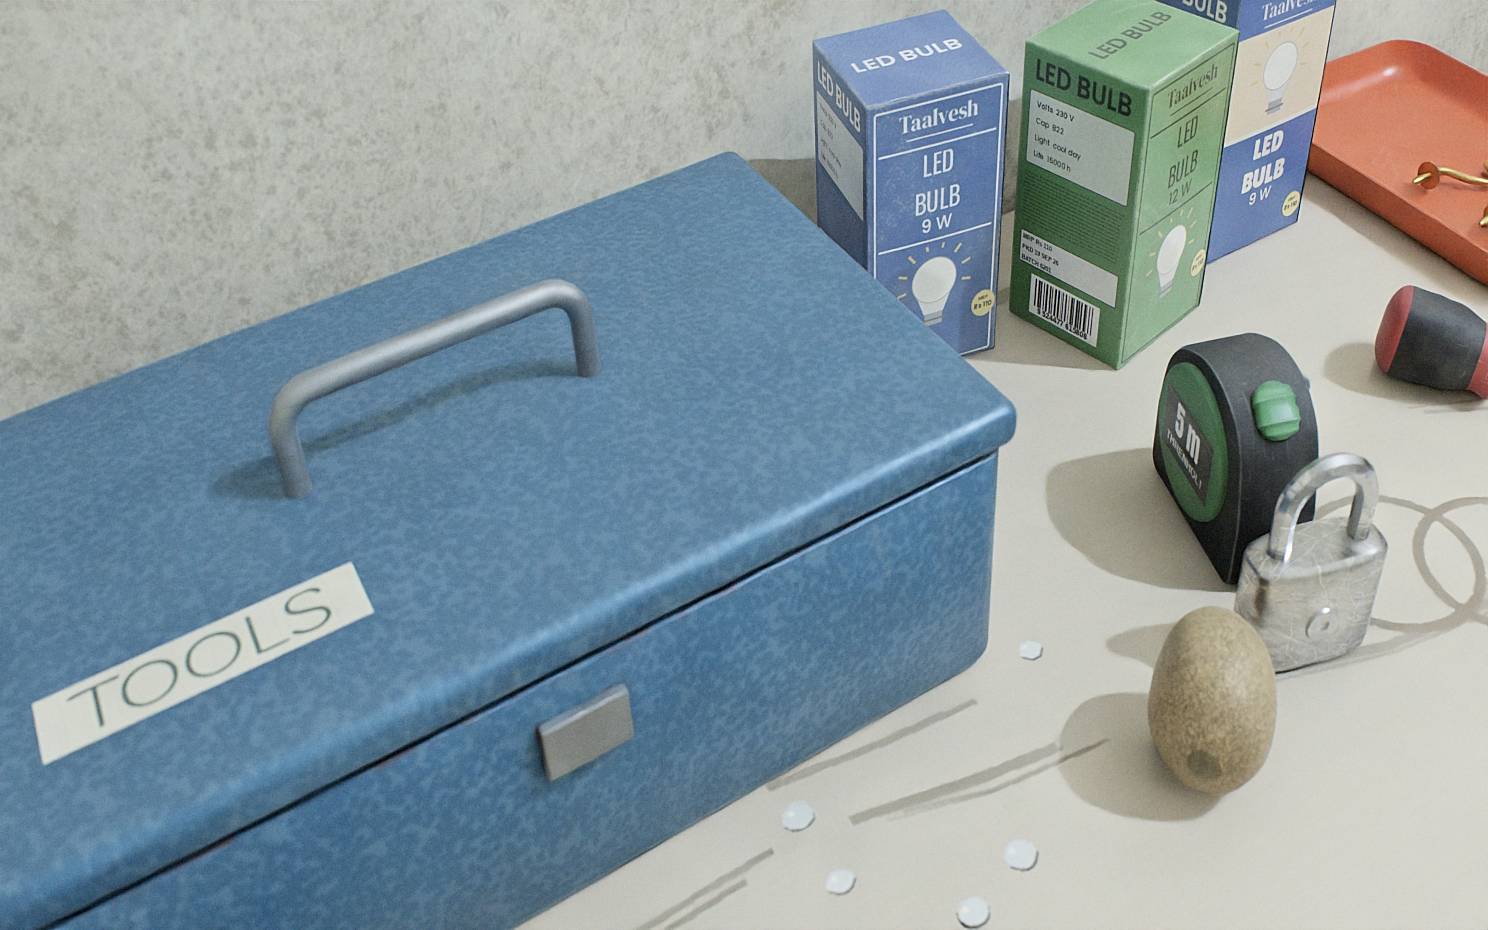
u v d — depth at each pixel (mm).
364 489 432
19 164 504
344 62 542
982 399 445
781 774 475
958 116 569
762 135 648
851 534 431
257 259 564
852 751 480
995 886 439
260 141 542
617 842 441
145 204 533
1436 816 448
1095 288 612
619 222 537
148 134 521
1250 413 496
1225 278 669
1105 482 571
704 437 440
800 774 474
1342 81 783
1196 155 595
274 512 427
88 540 423
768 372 462
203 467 445
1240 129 643
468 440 446
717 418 446
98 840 343
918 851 450
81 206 522
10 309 527
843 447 432
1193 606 519
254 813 357
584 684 401
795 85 644
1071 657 505
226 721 368
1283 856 441
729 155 569
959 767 473
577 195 617
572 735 402
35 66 491
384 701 370
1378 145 742
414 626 388
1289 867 438
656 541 407
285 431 417
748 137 645
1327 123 762
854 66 579
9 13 479
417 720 371
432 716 373
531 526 415
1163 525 551
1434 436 578
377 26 542
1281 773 463
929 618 472
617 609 392
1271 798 457
